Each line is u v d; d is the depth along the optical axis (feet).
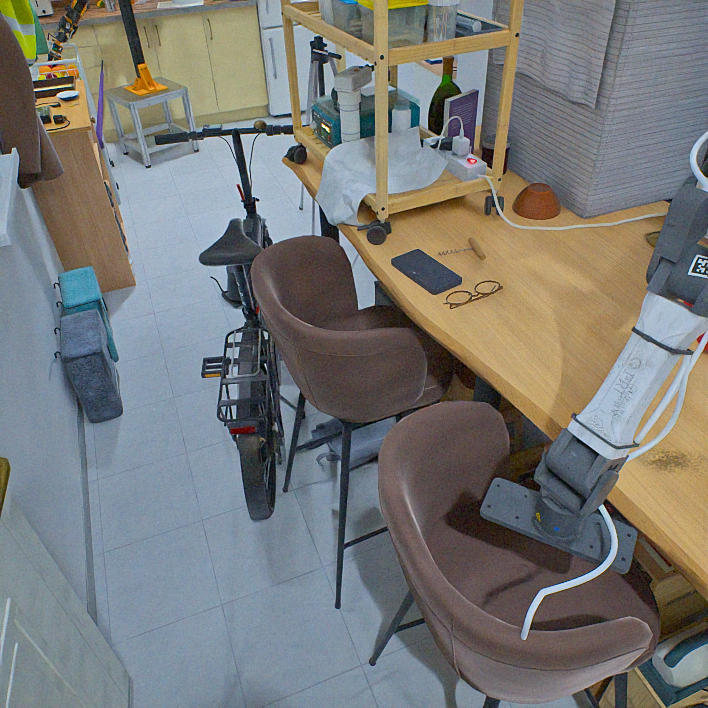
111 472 7.507
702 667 4.163
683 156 4.876
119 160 15.070
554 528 2.617
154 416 8.222
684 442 3.098
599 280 4.235
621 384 2.342
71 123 9.016
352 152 5.169
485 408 3.686
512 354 3.669
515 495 2.847
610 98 4.295
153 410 8.311
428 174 4.916
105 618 6.078
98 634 4.924
